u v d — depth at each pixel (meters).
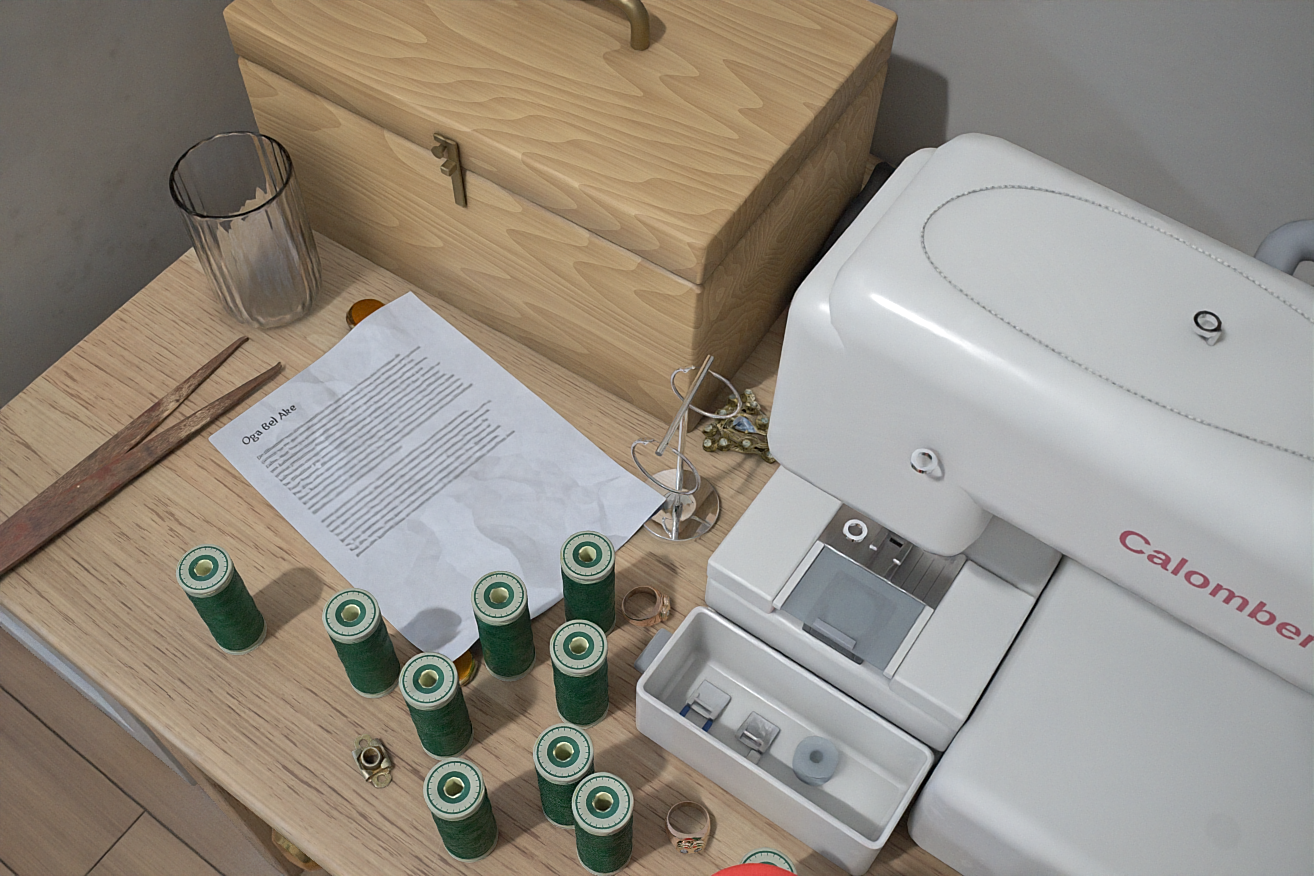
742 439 0.699
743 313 0.682
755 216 0.619
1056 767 0.517
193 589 0.573
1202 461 0.366
